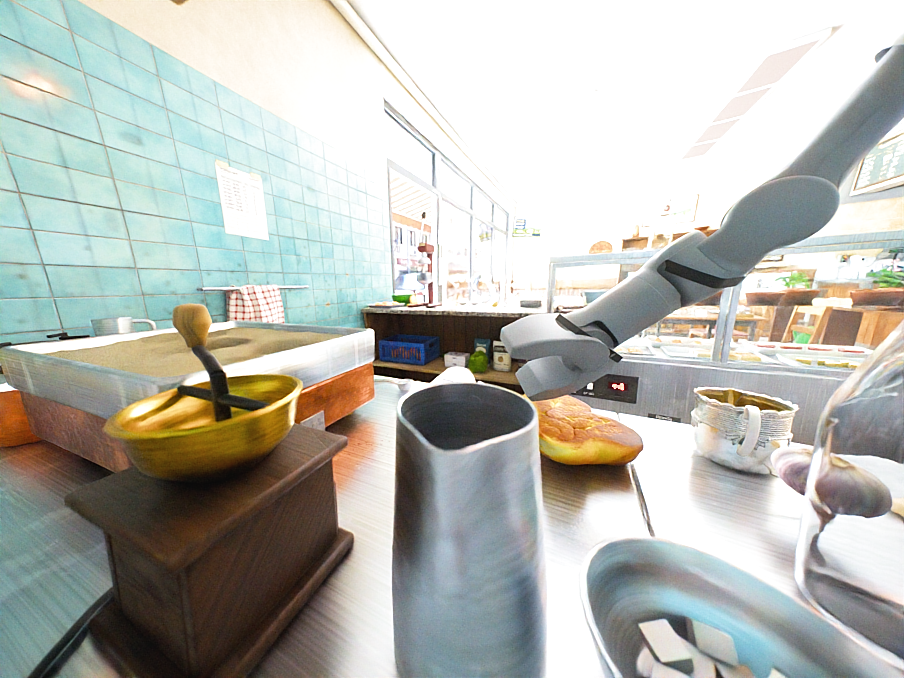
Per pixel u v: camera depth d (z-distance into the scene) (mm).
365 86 2212
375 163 2356
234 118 1439
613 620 201
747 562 268
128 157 1139
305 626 220
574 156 4364
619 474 372
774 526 305
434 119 3148
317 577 241
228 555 187
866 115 288
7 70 939
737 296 1220
